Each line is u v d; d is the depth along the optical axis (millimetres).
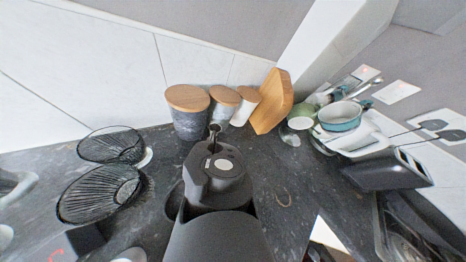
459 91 351
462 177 384
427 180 331
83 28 134
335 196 394
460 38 329
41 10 113
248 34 259
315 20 288
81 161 218
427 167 433
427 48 371
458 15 252
